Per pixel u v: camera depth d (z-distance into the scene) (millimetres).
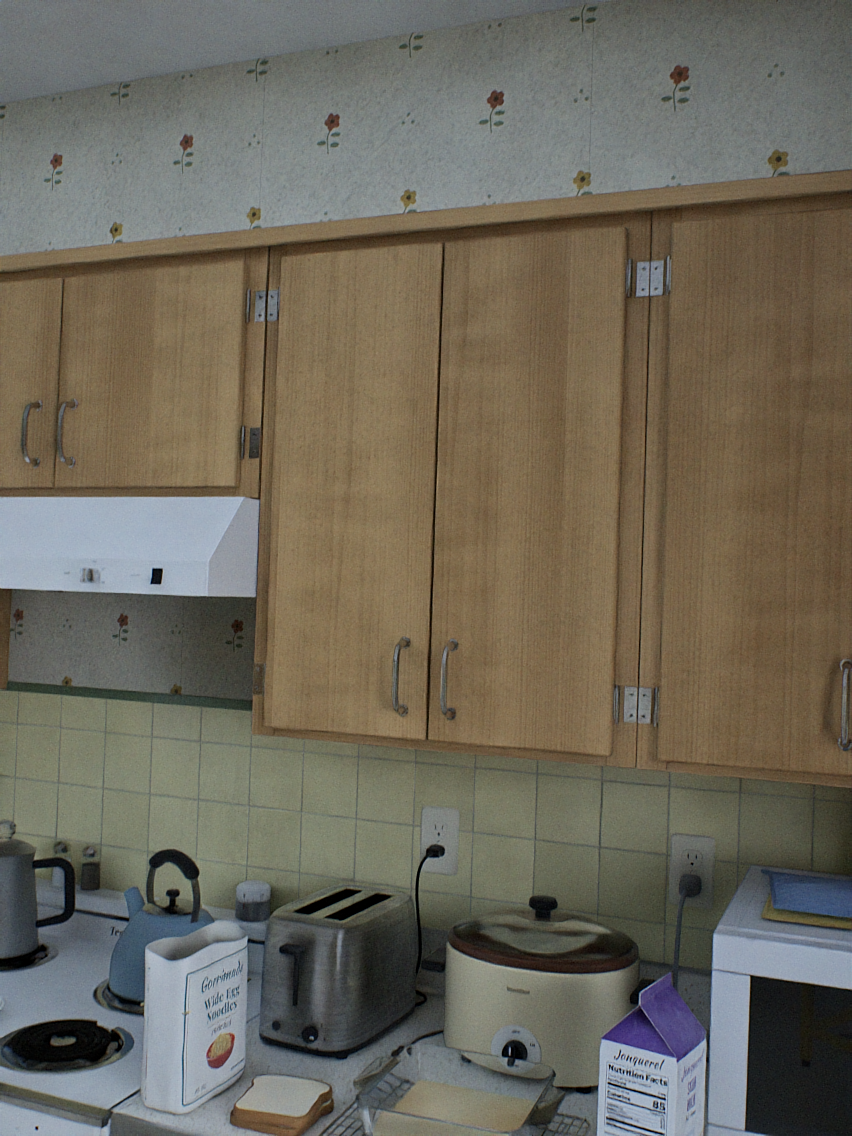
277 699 1711
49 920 2050
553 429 1565
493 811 1933
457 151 1640
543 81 1595
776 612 1446
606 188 1555
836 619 1418
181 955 1557
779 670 1442
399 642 1617
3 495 1949
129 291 1841
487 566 1594
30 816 2301
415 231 1654
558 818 1890
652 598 1526
